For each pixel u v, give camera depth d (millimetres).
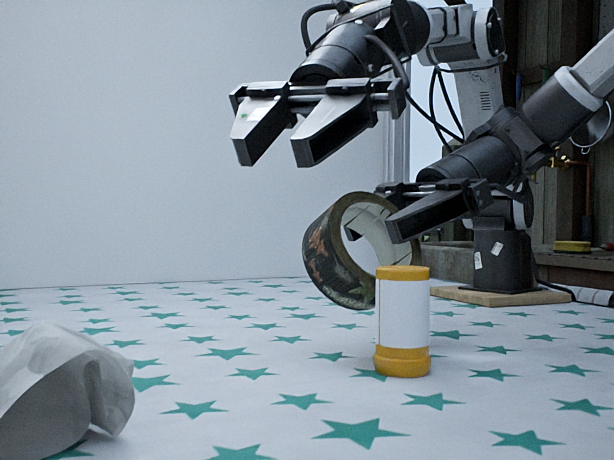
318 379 557
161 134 1248
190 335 743
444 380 557
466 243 2811
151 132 1240
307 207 1371
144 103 1234
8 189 1147
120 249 1223
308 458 383
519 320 860
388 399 501
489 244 1029
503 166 741
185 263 1271
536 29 2803
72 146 1186
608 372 594
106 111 1207
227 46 1295
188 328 786
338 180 1399
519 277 1036
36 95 1161
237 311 914
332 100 547
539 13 2789
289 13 1346
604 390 536
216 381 549
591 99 721
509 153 747
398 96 547
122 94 1218
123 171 1222
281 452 392
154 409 474
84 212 1196
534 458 388
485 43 848
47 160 1170
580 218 2560
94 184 1202
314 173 1376
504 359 638
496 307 970
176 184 1261
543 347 695
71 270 1190
